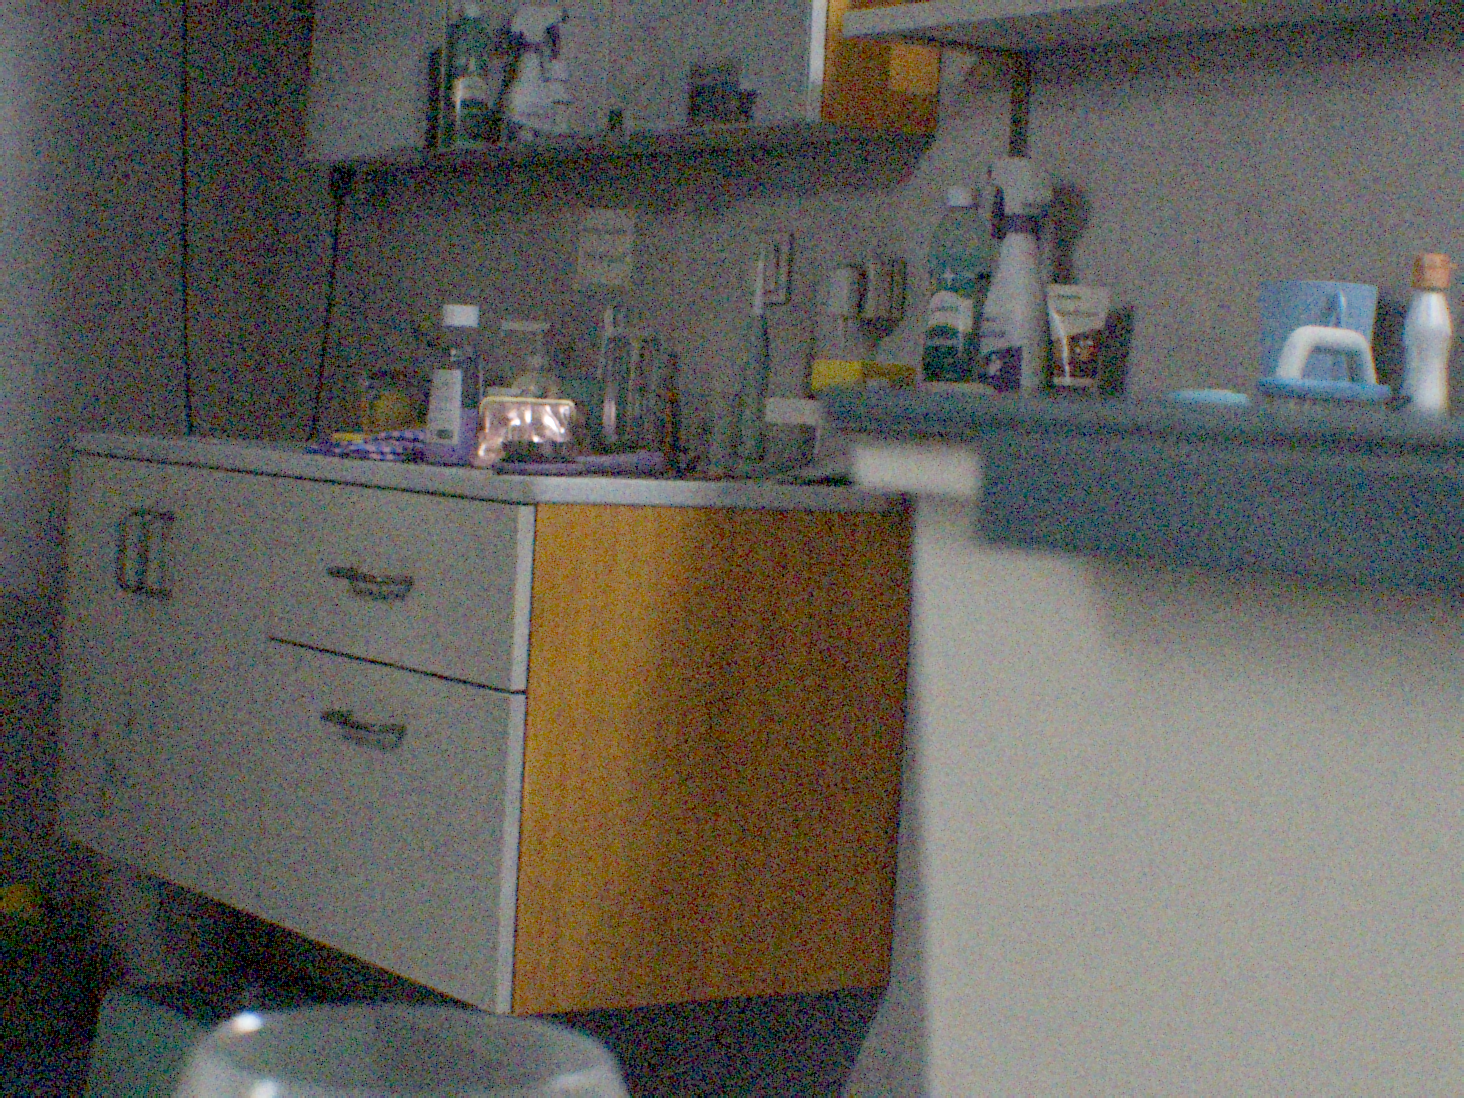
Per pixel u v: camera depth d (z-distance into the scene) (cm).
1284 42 276.1
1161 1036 22.6
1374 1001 20.9
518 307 394.0
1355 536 19.8
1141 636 22.6
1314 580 20.2
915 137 322.4
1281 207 276.1
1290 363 244.6
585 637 299.5
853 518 317.0
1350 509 19.9
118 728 378.6
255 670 344.8
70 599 392.9
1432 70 260.6
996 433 22.7
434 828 308.1
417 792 311.3
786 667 313.5
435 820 307.9
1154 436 21.4
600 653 300.6
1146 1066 22.7
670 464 330.6
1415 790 20.5
